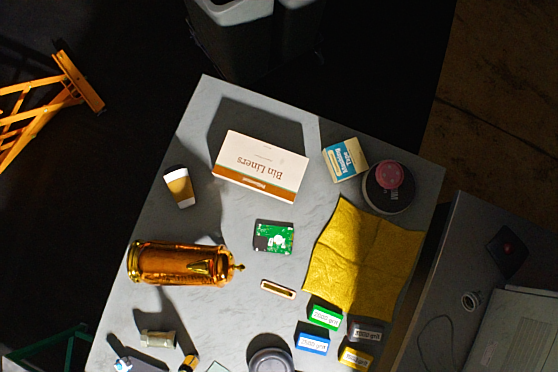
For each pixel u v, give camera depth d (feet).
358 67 6.488
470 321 3.023
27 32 6.647
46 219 6.077
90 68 6.494
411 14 6.669
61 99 6.107
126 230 6.058
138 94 6.411
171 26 6.612
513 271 2.988
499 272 3.087
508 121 6.373
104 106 6.380
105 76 6.468
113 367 3.021
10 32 6.661
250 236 3.207
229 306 3.118
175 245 2.839
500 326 2.677
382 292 3.121
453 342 2.959
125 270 3.156
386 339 3.072
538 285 3.061
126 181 6.180
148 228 3.212
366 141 3.332
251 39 4.565
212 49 5.409
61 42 6.590
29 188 6.159
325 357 3.051
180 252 2.772
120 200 6.132
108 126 6.325
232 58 4.814
